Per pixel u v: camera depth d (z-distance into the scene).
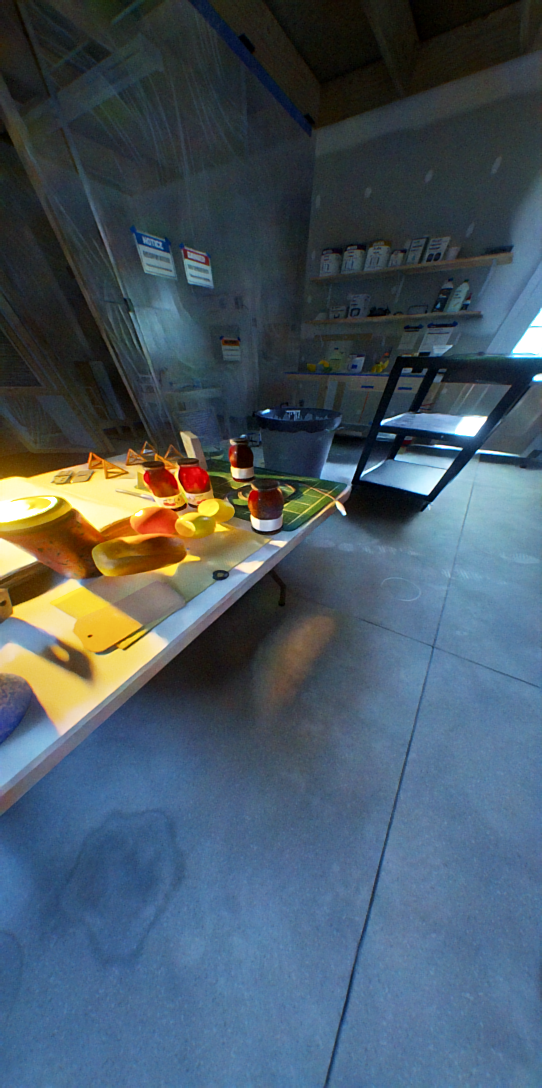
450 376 1.140
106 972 0.437
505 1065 0.379
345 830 0.568
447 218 1.786
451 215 1.770
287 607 1.073
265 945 0.457
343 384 2.852
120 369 1.802
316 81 1.605
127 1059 0.383
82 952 0.452
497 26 1.310
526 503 1.831
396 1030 0.399
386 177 1.768
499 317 2.025
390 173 1.750
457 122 1.521
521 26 1.204
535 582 1.190
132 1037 0.395
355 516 1.684
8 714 0.212
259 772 0.647
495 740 0.700
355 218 1.964
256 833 0.564
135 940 0.461
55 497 0.294
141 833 0.564
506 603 1.089
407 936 0.464
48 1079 0.372
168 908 0.488
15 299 1.760
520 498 1.895
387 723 0.733
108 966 0.441
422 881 0.512
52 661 0.265
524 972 0.437
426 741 0.699
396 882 0.511
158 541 0.334
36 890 0.504
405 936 0.464
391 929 0.469
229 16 1.189
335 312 2.319
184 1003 0.416
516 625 1.000
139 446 3.008
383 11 1.184
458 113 1.500
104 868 0.526
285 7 1.272
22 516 0.260
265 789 0.622
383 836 0.560
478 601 1.098
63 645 0.280
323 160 1.828
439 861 0.533
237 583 0.356
